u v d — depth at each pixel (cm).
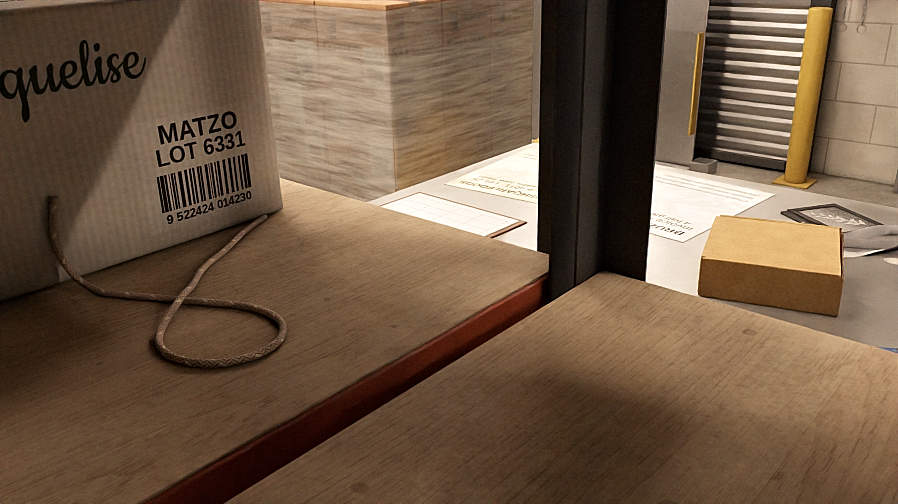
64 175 58.6
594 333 51.5
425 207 122.7
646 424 42.0
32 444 41.8
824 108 420.8
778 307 88.8
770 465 38.6
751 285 89.1
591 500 36.6
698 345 49.7
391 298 57.2
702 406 43.5
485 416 43.1
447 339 52.6
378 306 56.0
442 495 37.2
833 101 416.7
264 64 69.8
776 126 433.0
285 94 302.7
